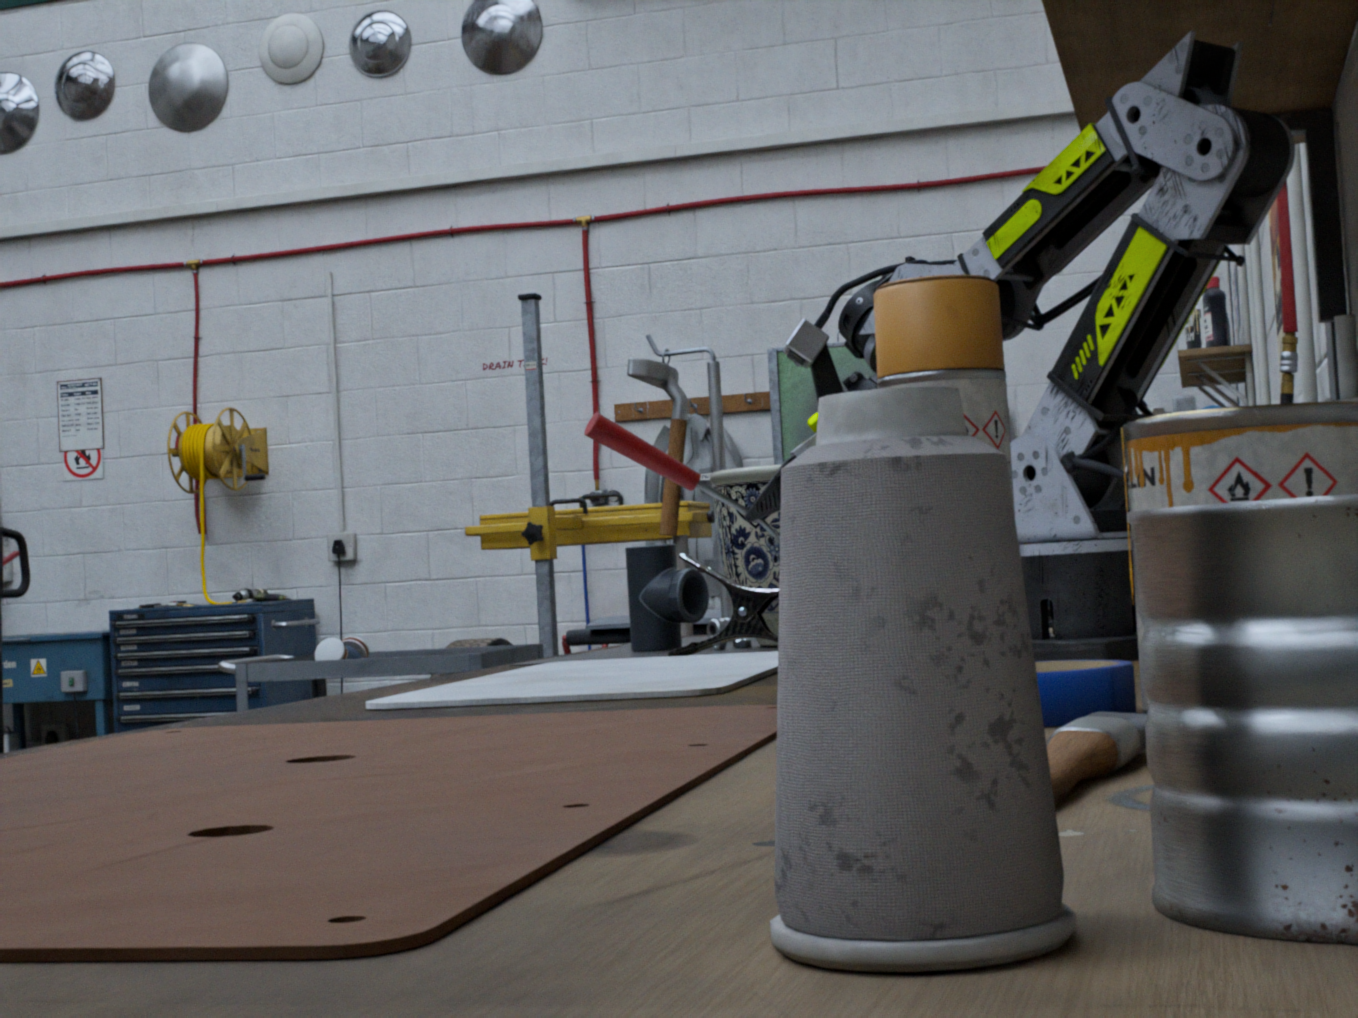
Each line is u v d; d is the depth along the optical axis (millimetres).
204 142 8115
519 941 420
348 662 4451
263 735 1033
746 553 1798
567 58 7689
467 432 7775
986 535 374
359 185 7864
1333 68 1810
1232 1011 319
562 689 1279
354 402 7910
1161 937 384
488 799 668
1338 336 1858
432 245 7828
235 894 486
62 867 553
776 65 7458
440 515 7799
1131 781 641
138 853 575
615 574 7598
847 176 7377
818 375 1484
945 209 7274
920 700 366
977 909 363
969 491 373
